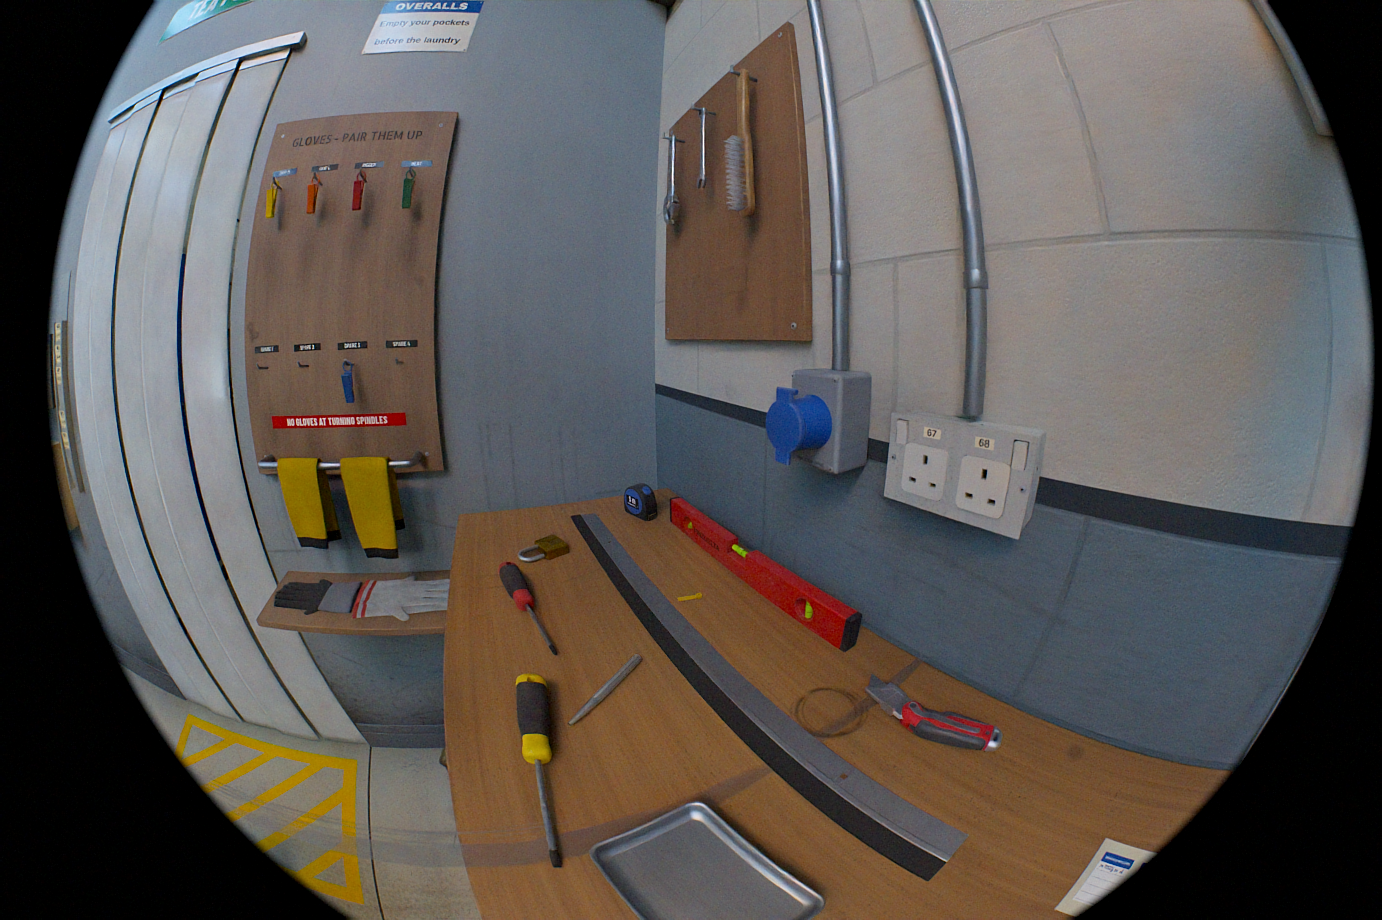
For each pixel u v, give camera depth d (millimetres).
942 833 108
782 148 514
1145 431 174
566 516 742
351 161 556
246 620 646
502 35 700
